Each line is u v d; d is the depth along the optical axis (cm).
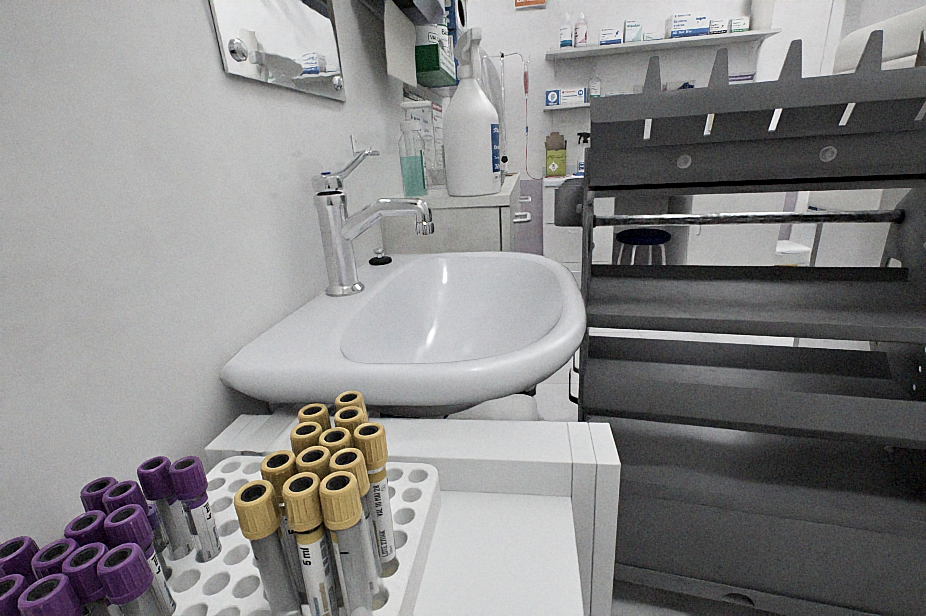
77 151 27.3
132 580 18.6
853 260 134.8
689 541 90.1
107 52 29.3
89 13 28.2
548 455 31.9
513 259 70.5
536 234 314.2
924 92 51.6
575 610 24.3
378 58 81.7
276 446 35.0
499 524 30.2
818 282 96.1
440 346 65.8
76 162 27.2
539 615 24.2
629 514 92.1
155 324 32.8
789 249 268.0
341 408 24.6
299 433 22.4
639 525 92.3
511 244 81.3
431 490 29.8
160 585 22.2
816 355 102.1
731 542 87.5
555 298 53.5
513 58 278.6
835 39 252.5
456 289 72.0
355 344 47.1
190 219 36.3
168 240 34.0
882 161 60.0
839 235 140.8
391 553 23.8
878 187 62.9
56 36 26.2
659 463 98.1
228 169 40.9
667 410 81.2
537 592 25.4
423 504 28.6
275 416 39.0
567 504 31.5
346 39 67.6
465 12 130.6
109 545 21.1
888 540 78.4
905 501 84.0
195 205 36.8
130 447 30.6
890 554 79.1
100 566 18.3
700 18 244.4
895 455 94.0
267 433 36.7
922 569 78.4
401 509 28.5
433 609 24.9
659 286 100.4
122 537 20.6
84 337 27.6
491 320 66.3
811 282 96.4
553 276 60.1
